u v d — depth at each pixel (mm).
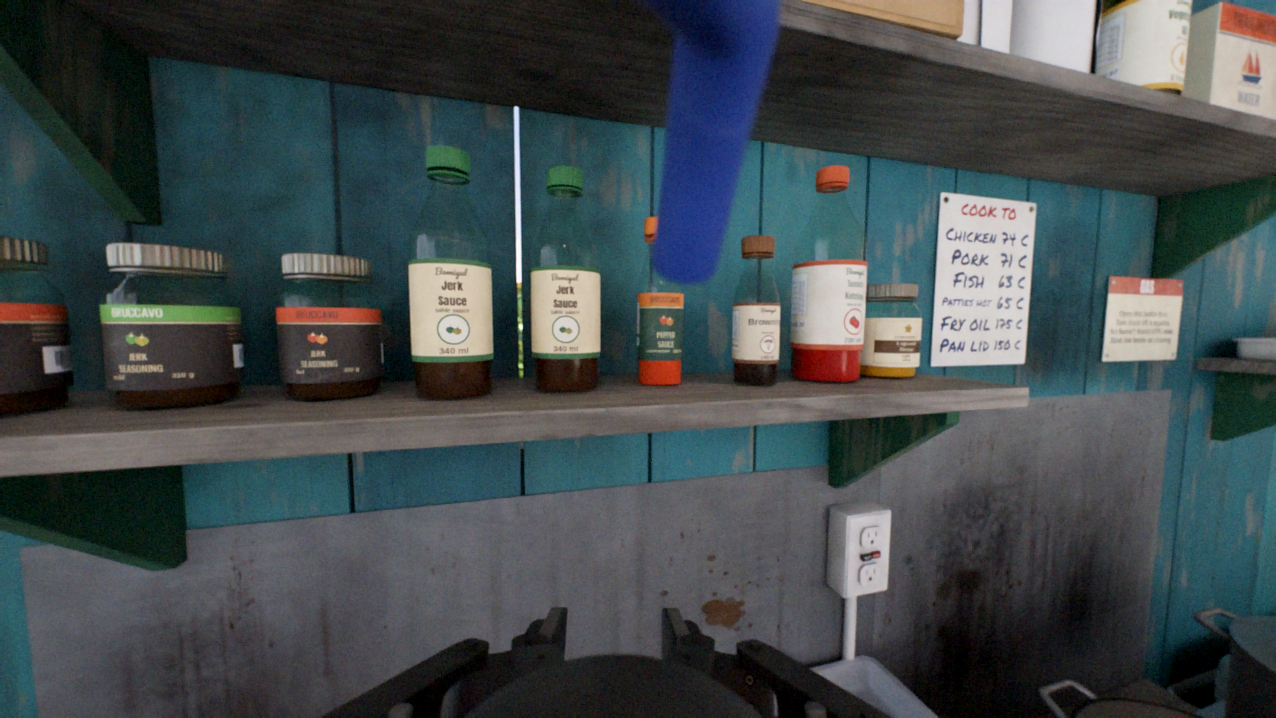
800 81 424
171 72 397
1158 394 841
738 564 604
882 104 468
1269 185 683
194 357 310
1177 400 865
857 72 409
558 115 495
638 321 438
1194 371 872
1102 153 597
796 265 479
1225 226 726
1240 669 604
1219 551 951
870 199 623
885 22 373
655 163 530
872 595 677
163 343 299
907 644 705
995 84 428
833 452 624
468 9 329
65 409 310
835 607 658
